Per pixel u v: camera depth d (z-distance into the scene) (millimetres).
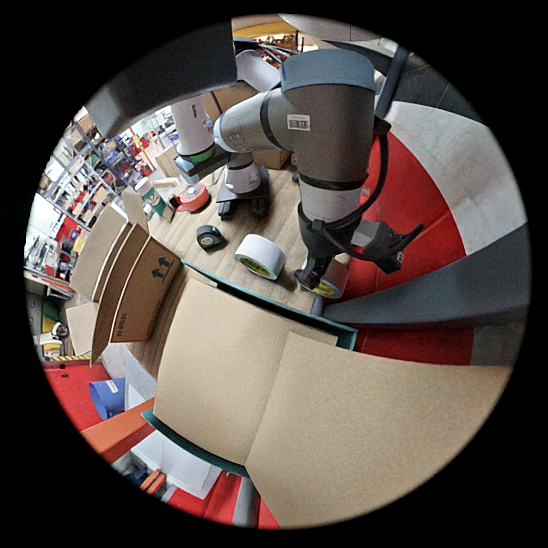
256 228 406
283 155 472
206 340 140
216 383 123
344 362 77
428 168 88
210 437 89
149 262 246
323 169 75
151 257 248
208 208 437
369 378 57
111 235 210
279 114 53
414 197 132
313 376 91
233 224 411
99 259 184
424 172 99
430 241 99
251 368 132
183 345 136
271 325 149
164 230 411
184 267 364
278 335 145
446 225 72
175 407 101
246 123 70
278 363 135
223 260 373
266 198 449
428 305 60
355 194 89
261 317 151
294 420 78
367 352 160
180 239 396
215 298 157
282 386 111
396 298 102
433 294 58
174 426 86
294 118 51
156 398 100
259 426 101
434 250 91
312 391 84
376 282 211
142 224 214
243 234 399
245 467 64
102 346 103
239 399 117
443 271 52
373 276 228
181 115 95
